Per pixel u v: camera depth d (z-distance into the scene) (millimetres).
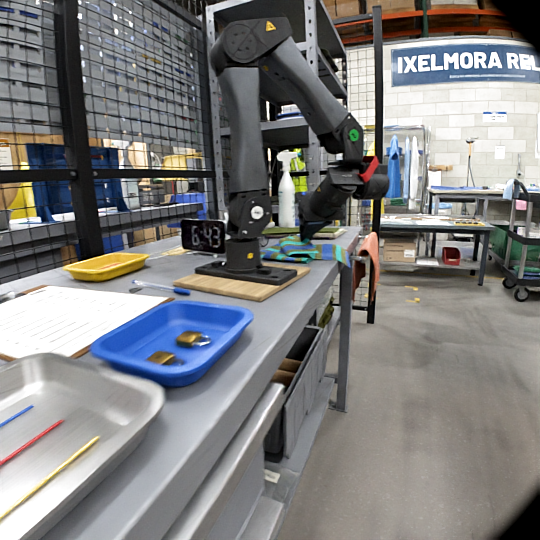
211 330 382
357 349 1877
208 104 1466
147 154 3029
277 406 344
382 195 640
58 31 740
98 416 240
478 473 973
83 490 165
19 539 116
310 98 533
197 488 234
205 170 1549
